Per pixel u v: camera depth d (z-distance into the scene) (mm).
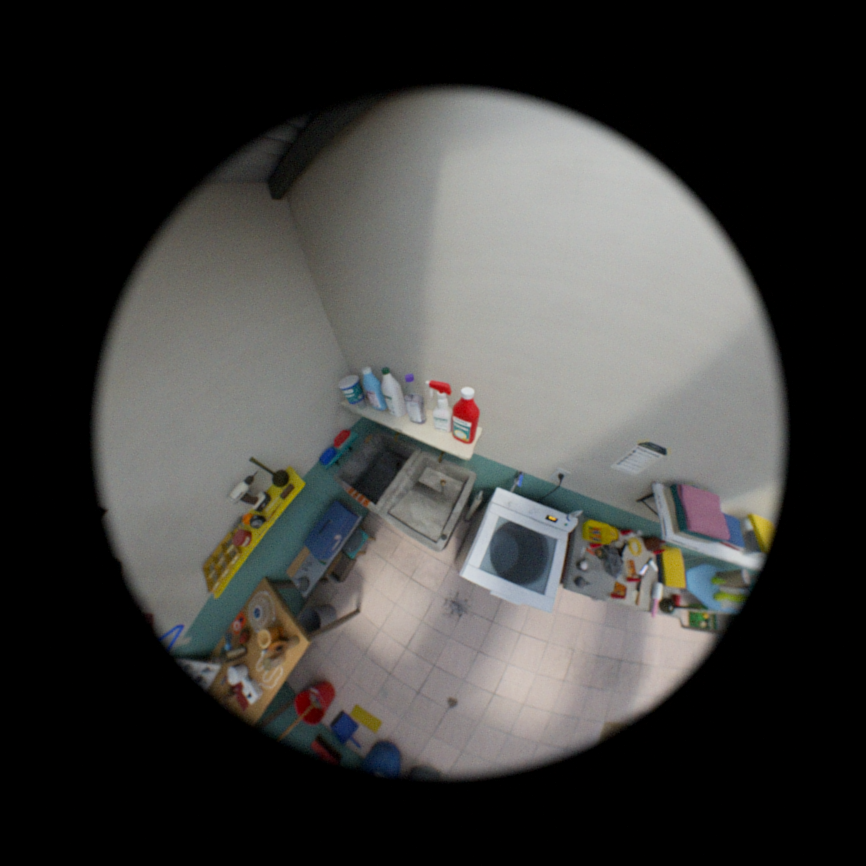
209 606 333
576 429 523
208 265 202
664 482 406
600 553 661
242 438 533
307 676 598
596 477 612
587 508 799
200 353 299
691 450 280
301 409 787
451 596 1197
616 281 202
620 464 496
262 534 538
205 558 373
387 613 1095
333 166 177
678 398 249
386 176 199
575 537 790
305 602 1068
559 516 786
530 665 709
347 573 1293
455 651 868
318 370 802
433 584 1277
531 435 662
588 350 340
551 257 241
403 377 800
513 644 858
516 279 314
